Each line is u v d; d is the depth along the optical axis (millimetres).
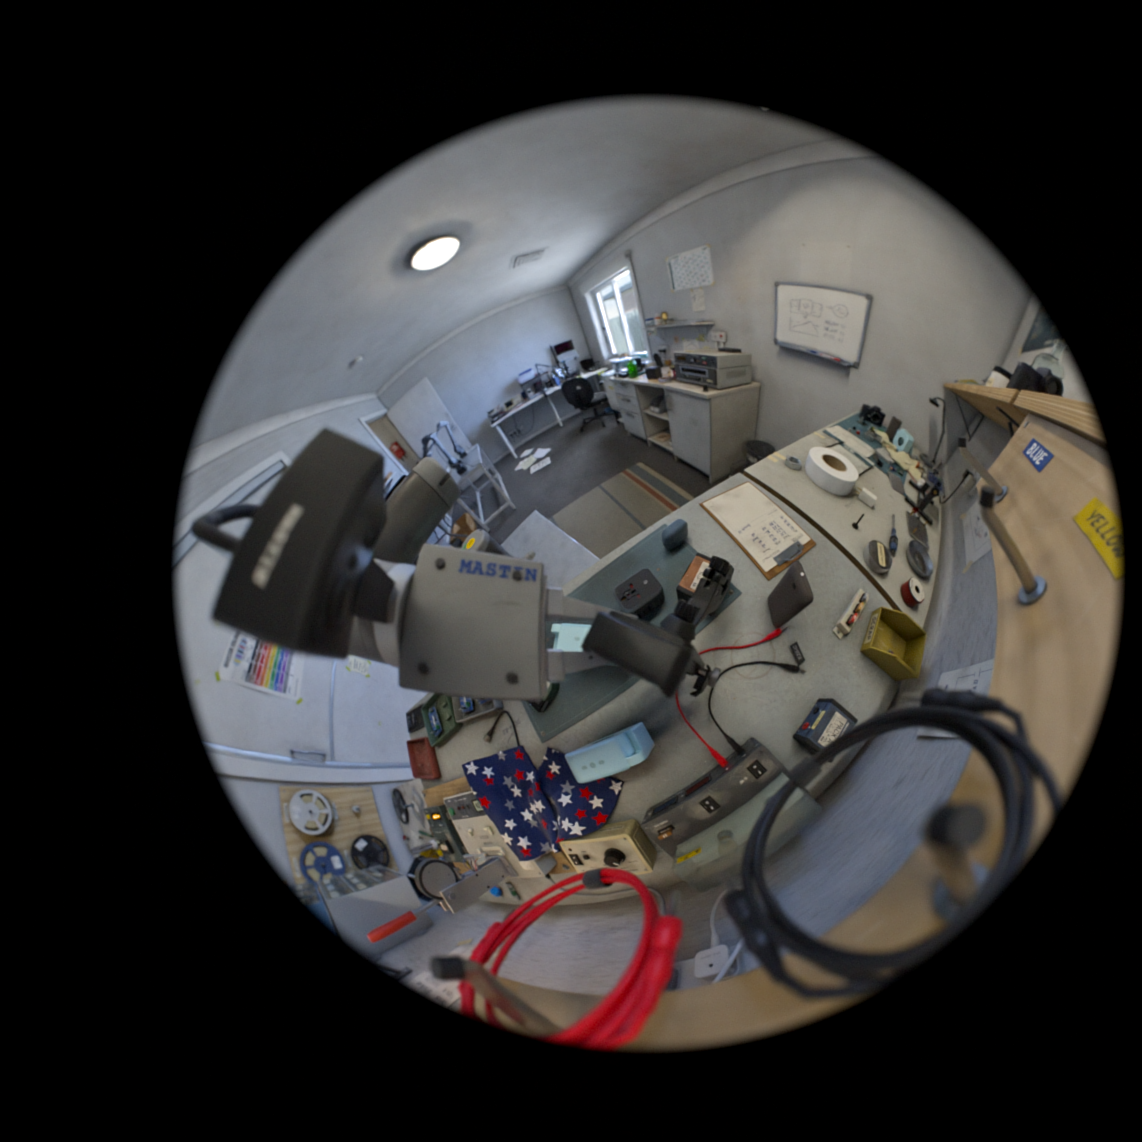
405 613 69
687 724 266
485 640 92
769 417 1340
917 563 284
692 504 475
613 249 621
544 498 2073
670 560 413
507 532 1944
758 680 288
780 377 996
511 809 185
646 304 1163
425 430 1772
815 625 304
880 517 368
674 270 681
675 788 227
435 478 130
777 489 460
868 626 271
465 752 274
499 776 227
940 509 321
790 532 393
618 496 1840
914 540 293
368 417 786
